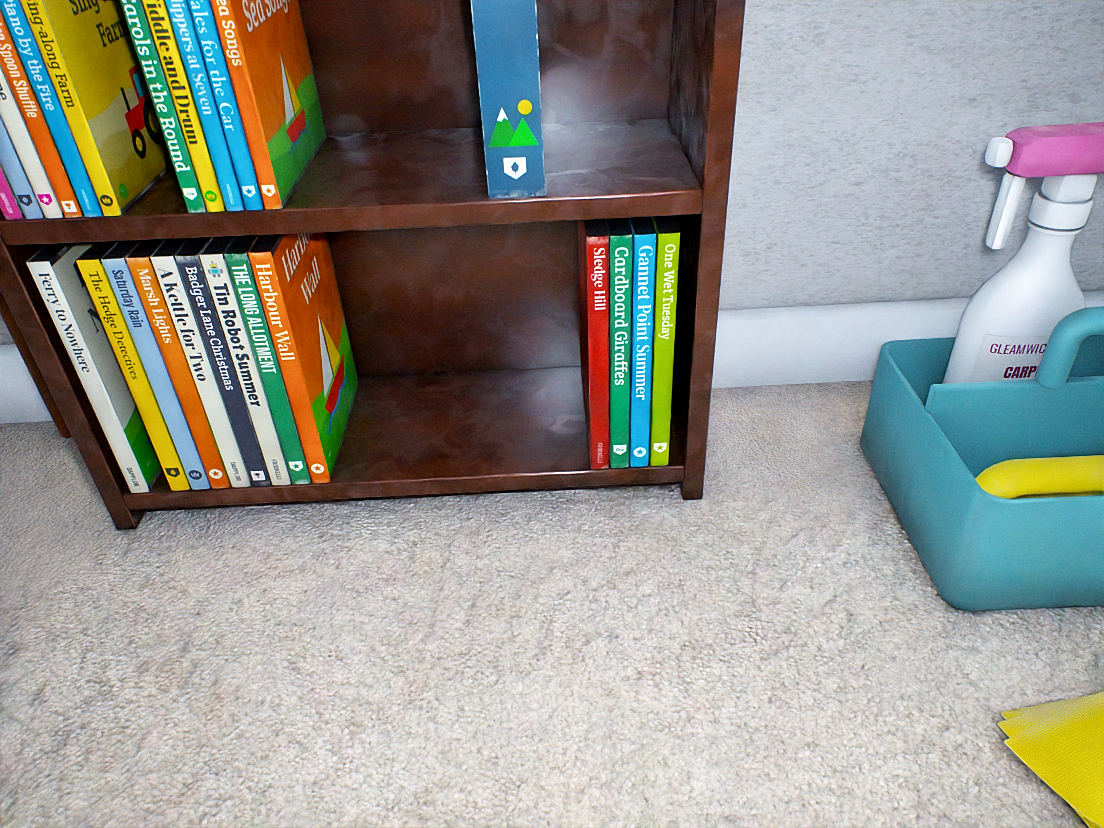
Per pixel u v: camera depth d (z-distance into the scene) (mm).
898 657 527
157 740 499
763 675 519
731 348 755
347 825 452
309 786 471
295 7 557
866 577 582
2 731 509
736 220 698
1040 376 556
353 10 576
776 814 448
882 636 540
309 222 508
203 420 594
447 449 659
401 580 595
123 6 439
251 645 553
